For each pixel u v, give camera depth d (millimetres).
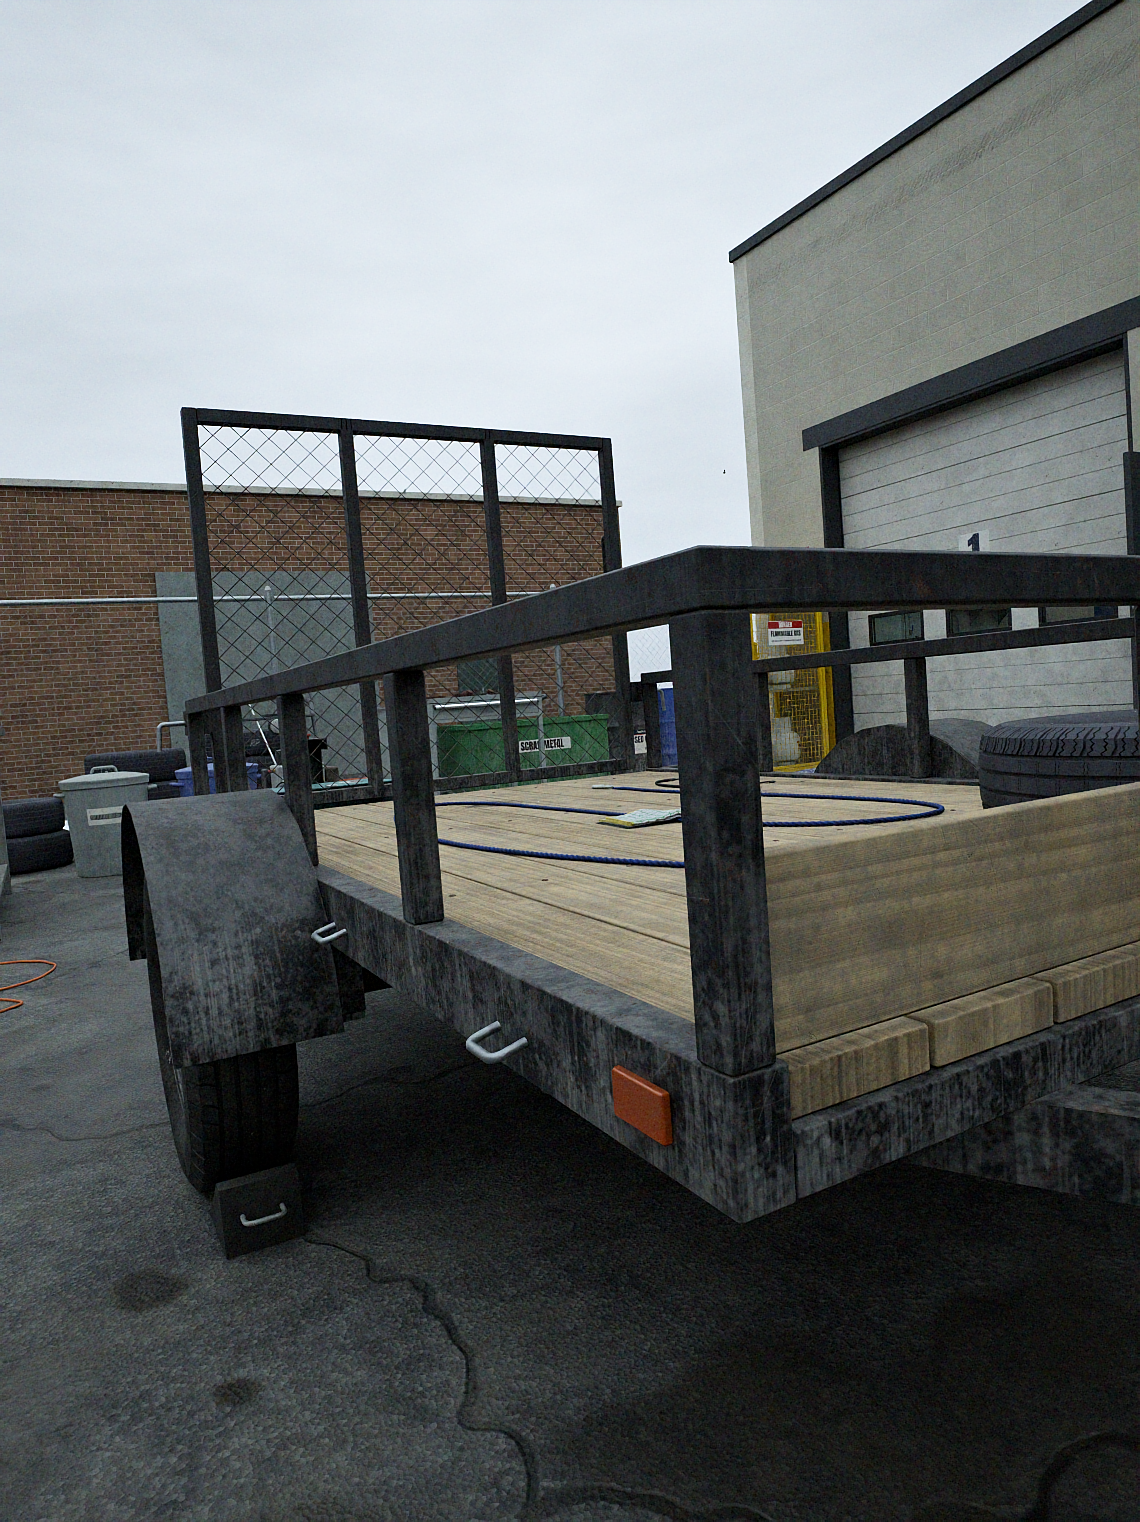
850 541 9147
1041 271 6955
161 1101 2120
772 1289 1296
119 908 4554
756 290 9610
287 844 1574
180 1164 1802
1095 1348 1127
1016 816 765
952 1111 722
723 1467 997
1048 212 6857
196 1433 1098
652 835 1832
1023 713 7706
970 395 7638
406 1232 1510
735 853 618
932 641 2330
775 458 9615
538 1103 1972
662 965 936
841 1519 921
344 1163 1763
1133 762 1292
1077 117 6592
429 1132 1871
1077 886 805
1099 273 6583
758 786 626
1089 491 7040
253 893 1488
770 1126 637
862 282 8421
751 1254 1382
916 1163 821
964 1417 1038
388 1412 1114
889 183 8054
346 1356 1220
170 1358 1236
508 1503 971
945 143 7538
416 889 1147
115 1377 1205
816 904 665
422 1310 1306
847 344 8646
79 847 5628
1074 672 7287
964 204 7451
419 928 1137
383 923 1254
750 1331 1213
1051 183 6812
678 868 1460
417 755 1144
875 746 2585
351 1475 1022
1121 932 837
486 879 1487
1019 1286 1258
